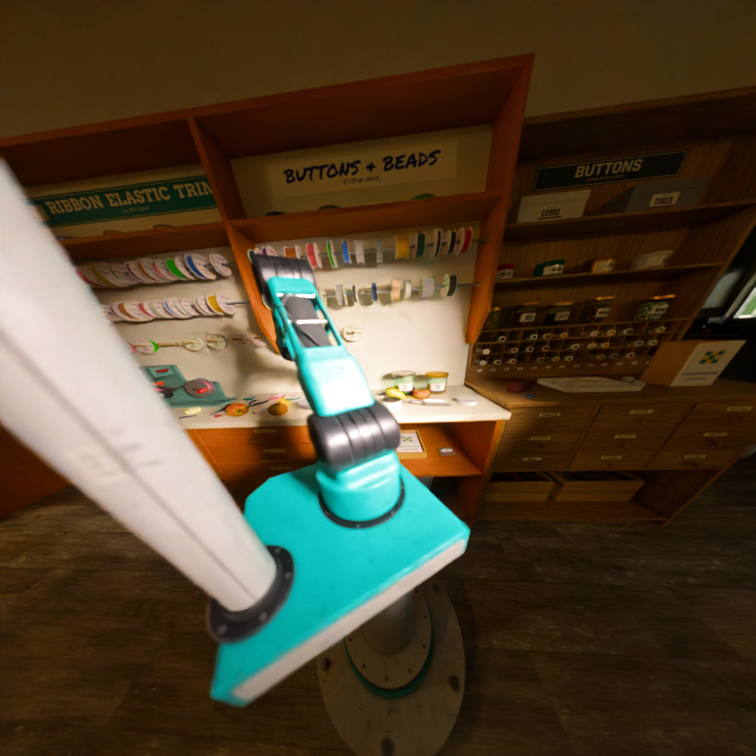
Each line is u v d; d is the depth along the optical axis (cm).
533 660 57.5
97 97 70.9
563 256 79.9
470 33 61.2
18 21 64.0
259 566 19.5
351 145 59.7
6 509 123.0
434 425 121.6
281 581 22.1
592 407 63.9
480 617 66.8
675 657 56.5
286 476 40.1
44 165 60.6
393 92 47.8
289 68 66.0
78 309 9.0
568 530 93.1
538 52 62.3
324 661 56.8
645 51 61.3
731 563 77.0
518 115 47.7
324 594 21.2
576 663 56.6
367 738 46.1
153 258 76.2
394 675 50.1
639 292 84.6
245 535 18.1
